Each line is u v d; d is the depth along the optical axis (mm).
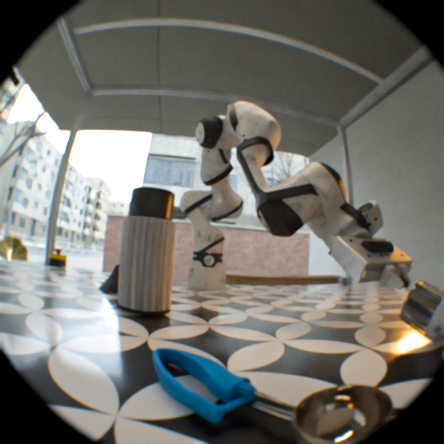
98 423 80
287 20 1477
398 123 2051
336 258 361
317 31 1533
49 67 1776
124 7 1266
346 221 400
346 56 1756
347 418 89
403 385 115
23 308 228
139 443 74
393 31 1178
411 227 1897
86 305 365
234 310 516
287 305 593
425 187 1717
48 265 785
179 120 3387
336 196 433
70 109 2800
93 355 179
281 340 303
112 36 1611
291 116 3083
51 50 1512
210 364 164
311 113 1321
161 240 424
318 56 1868
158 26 1591
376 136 2473
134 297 388
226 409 110
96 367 157
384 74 1814
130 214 434
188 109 3092
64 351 163
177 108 3065
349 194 1264
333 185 420
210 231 900
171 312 441
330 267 3338
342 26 1380
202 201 916
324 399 104
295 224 433
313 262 3849
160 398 134
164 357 201
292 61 2022
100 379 138
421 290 221
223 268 920
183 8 1395
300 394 147
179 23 724
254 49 1921
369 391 91
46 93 2259
